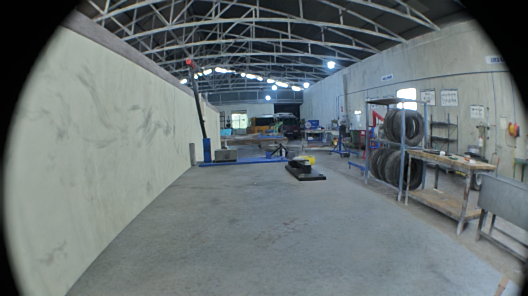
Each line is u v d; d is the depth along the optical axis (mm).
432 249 315
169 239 395
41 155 190
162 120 725
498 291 174
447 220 2451
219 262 327
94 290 235
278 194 646
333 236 394
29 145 164
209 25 9662
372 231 401
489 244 1710
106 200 374
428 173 5311
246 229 435
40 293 160
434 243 332
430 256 297
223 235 412
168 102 783
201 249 363
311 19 7365
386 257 314
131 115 482
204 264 321
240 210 533
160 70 660
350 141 12323
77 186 280
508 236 1554
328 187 701
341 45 7742
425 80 5854
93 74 293
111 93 372
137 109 514
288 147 1276
